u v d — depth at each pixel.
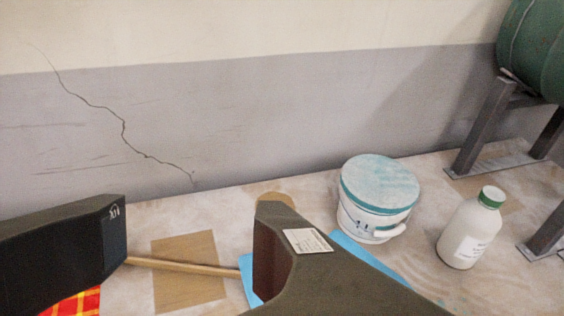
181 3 0.525
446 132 0.918
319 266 0.079
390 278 0.075
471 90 0.846
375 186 0.632
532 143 1.090
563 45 0.580
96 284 0.114
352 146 0.840
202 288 0.583
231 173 0.775
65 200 0.684
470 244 0.600
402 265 0.646
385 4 0.630
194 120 0.661
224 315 0.551
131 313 0.541
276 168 0.808
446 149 0.966
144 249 0.631
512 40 0.667
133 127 0.631
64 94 0.555
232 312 0.556
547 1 0.601
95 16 0.500
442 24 0.696
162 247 0.637
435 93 0.814
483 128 0.756
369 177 0.649
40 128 0.578
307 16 0.600
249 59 0.617
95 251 0.113
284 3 0.573
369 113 0.789
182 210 0.707
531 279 0.640
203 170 0.745
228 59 0.605
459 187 0.820
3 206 0.649
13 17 0.468
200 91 0.627
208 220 0.693
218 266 0.617
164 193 0.752
